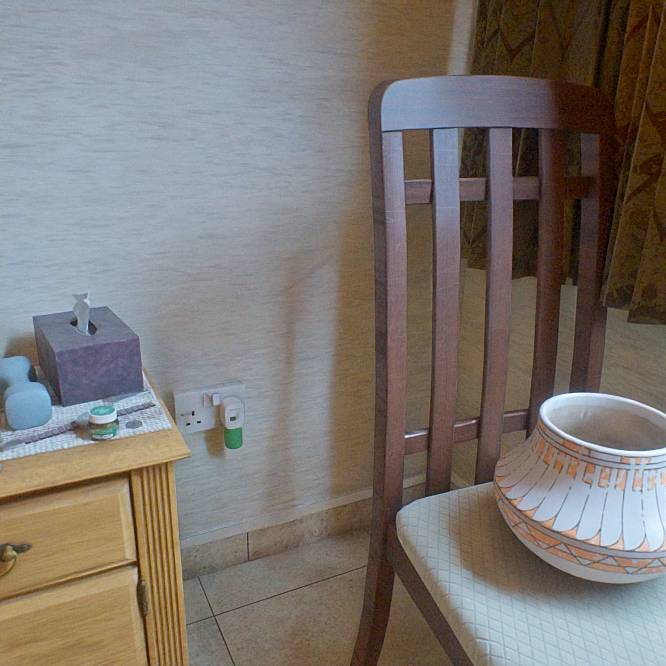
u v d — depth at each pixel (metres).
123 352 0.978
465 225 1.267
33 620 0.856
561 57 1.039
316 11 1.175
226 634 1.276
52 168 1.060
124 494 0.863
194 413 1.285
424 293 1.490
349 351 1.445
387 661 1.221
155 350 1.238
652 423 0.798
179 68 1.100
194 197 1.180
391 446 0.922
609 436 0.862
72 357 0.936
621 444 0.865
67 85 1.032
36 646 0.870
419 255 1.450
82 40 1.022
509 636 0.695
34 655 0.872
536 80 0.918
